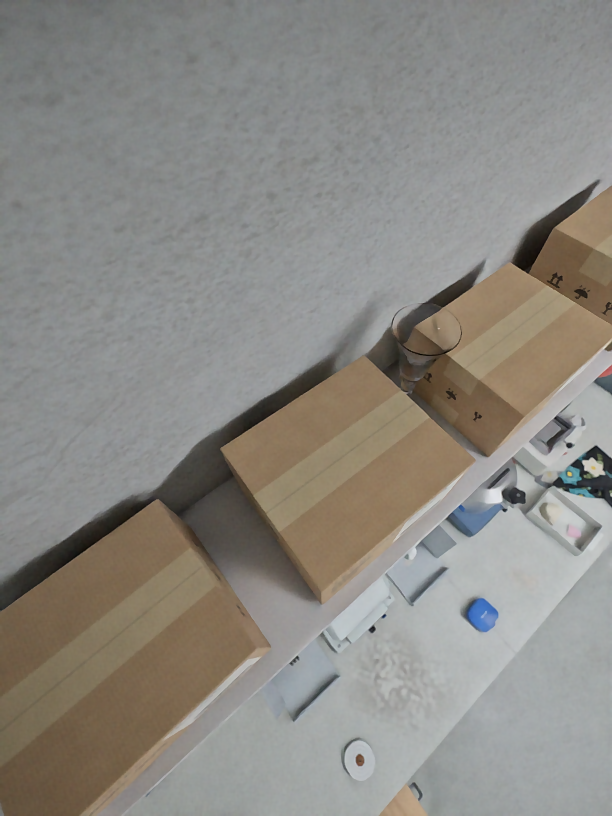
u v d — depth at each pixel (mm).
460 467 439
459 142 412
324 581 382
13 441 312
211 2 206
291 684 1168
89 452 375
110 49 194
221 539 550
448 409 616
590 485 1452
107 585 403
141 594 398
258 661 475
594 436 1576
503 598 1283
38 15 172
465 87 364
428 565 1330
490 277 624
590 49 447
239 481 494
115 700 353
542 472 1447
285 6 229
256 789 1059
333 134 308
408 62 307
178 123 234
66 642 378
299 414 480
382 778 1065
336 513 416
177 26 204
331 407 484
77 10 178
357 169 348
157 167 243
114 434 380
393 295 545
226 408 472
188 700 352
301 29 242
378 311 548
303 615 499
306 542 401
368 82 296
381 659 1205
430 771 1735
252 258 341
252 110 256
